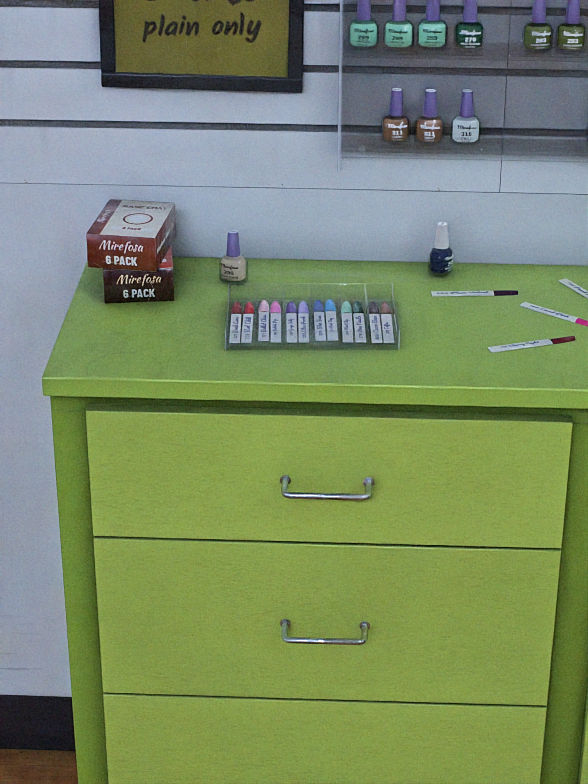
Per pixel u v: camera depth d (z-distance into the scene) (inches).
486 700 83.17
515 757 84.73
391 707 83.61
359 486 77.89
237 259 83.91
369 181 85.32
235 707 84.02
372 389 75.03
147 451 77.51
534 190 85.17
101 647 82.69
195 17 81.64
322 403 76.88
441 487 77.73
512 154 84.35
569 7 79.48
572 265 86.71
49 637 99.10
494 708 83.38
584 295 83.26
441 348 78.16
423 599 80.60
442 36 80.28
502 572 79.71
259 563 80.05
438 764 85.13
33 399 91.87
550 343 78.54
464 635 81.45
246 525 79.11
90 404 77.21
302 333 78.95
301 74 82.45
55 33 82.49
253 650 82.38
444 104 83.31
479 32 79.88
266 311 81.62
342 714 83.94
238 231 86.87
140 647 82.59
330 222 86.43
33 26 82.38
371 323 79.94
